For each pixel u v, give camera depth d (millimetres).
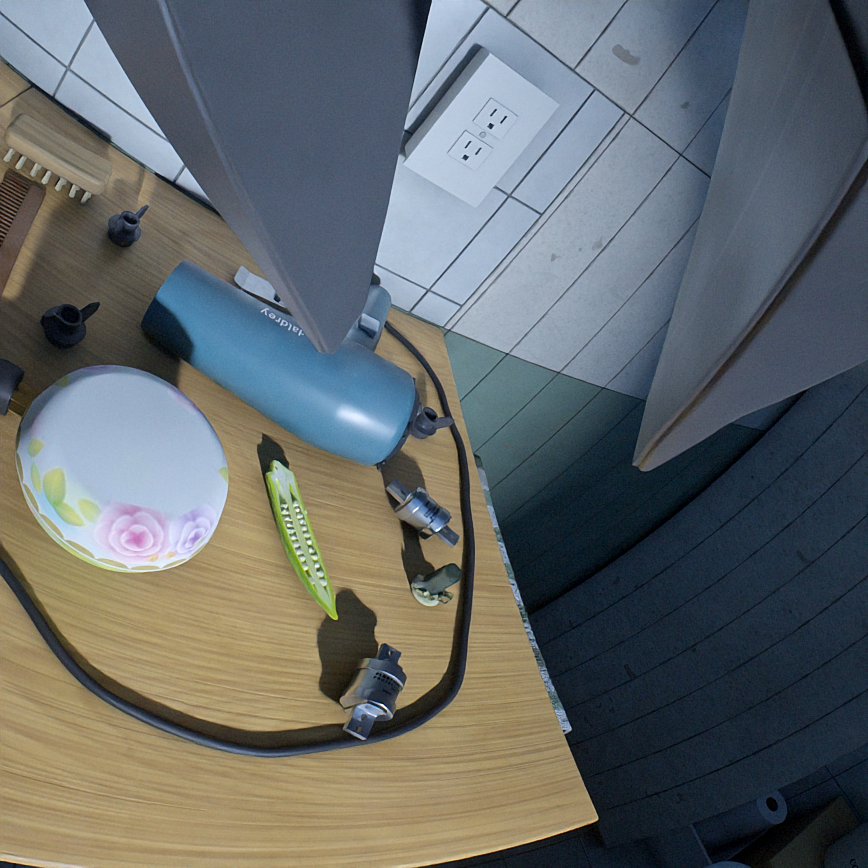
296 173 66
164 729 72
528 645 225
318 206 71
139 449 165
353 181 80
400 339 501
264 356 297
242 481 248
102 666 86
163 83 53
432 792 92
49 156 330
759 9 73
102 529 122
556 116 560
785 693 381
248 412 303
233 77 55
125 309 304
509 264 584
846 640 405
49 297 260
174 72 51
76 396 165
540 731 152
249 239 64
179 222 430
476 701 165
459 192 503
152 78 53
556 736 150
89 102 432
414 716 141
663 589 699
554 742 145
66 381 170
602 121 576
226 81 54
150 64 52
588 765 413
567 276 609
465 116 489
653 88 586
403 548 268
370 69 81
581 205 591
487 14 519
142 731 66
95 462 144
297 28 64
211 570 176
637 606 699
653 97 587
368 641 183
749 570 627
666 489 798
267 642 152
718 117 619
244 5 55
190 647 124
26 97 391
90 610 110
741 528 706
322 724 115
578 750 455
